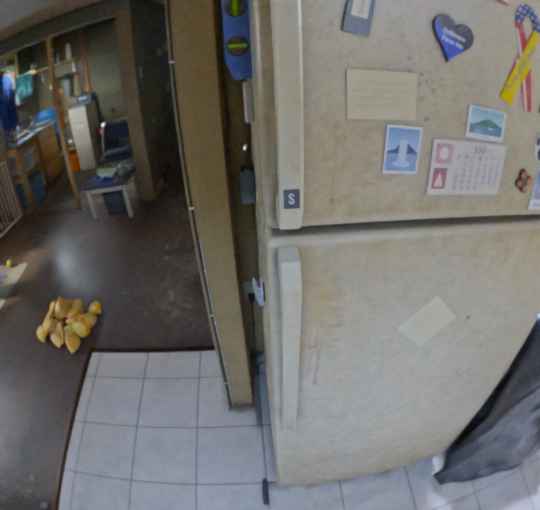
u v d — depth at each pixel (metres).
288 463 0.988
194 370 1.817
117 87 4.328
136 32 2.662
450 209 0.503
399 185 0.476
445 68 0.377
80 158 4.422
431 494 1.124
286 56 0.329
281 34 0.315
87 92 4.211
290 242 0.519
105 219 3.256
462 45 0.350
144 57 3.004
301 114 0.368
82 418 1.521
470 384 0.833
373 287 0.579
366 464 1.080
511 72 0.370
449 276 0.583
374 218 0.505
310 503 1.187
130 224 3.138
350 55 0.371
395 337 0.661
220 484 1.281
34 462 1.243
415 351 0.697
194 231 1.072
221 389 1.715
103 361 1.853
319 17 0.343
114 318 2.148
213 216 1.048
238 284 1.249
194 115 0.874
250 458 1.390
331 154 0.445
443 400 0.858
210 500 1.212
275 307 0.588
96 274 2.538
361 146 0.441
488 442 0.892
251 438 1.478
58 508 1.059
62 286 2.426
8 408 1.488
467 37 0.343
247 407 1.622
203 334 2.032
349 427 0.869
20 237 3.106
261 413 1.593
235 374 1.478
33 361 1.809
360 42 0.361
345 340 0.649
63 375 1.745
